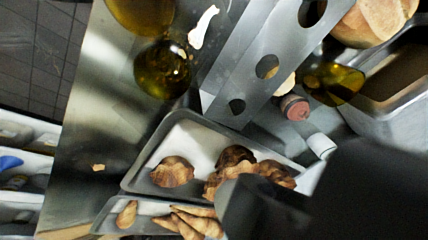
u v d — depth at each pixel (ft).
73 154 1.184
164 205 2.001
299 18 0.831
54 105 3.868
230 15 0.768
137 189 1.290
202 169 1.606
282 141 1.546
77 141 1.110
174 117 0.861
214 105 0.717
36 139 3.994
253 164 1.296
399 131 0.891
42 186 3.500
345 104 1.026
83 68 0.809
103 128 1.075
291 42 0.586
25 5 2.649
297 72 1.050
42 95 3.661
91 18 0.684
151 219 2.017
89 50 0.761
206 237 2.723
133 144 1.223
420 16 0.851
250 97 0.722
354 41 0.761
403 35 0.987
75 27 2.953
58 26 2.901
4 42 2.918
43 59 3.199
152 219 2.021
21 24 2.796
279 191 0.275
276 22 0.532
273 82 0.690
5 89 3.442
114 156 1.274
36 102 3.743
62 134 1.050
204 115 0.745
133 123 1.092
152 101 1.004
